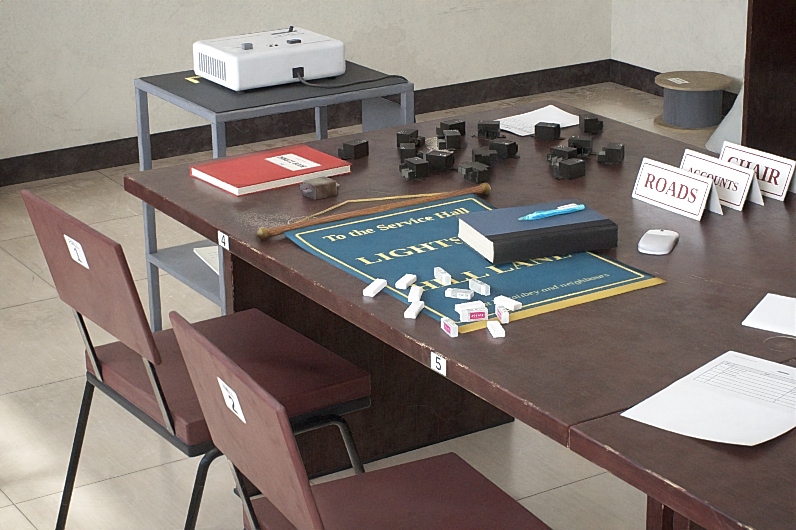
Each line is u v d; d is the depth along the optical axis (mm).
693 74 6821
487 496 2737
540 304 2793
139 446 4072
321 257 3032
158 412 3115
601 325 2703
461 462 2855
